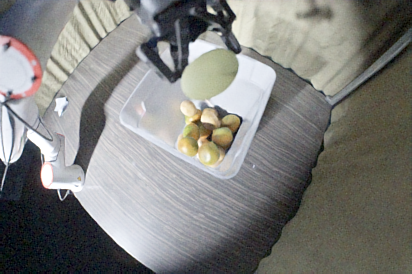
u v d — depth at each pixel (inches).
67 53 27.94
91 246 44.69
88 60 33.65
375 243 6.96
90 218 48.64
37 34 2.10
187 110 22.12
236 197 25.22
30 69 2.40
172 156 26.94
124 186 25.11
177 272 20.92
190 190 25.41
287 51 29.19
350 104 23.36
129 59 33.10
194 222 23.88
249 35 31.08
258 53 33.92
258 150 27.53
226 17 7.45
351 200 13.32
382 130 13.16
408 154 7.44
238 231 23.54
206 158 20.09
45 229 42.81
